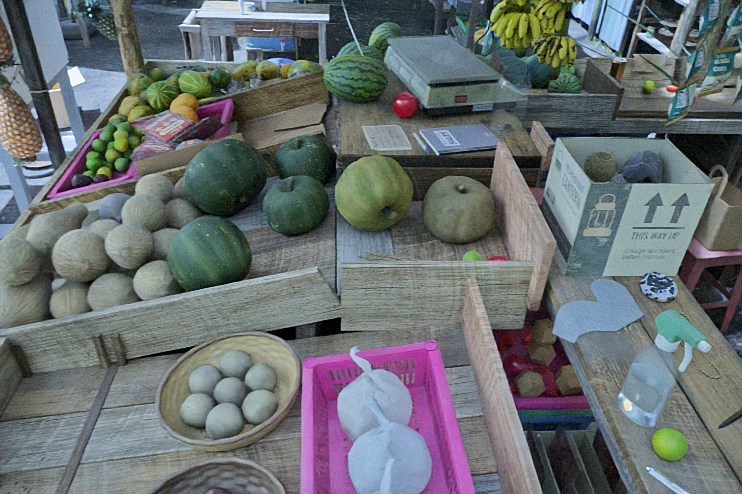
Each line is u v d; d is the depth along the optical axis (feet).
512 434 3.348
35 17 9.230
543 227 4.323
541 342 5.746
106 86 16.001
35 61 6.674
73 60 17.525
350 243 5.123
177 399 4.274
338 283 4.672
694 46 17.743
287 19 13.259
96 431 4.247
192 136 6.511
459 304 4.628
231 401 4.103
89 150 7.446
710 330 4.130
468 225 4.954
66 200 6.239
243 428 4.096
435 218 5.023
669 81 8.990
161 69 10.176
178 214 5.509
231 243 4.553
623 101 8.327
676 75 9.043
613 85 7.899
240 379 4.344
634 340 4.017
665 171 4.730
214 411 3.934
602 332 4.068
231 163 5.405
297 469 3.812
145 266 4.806
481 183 5.234
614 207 4.216
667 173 4.701
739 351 8.675
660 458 3.265
